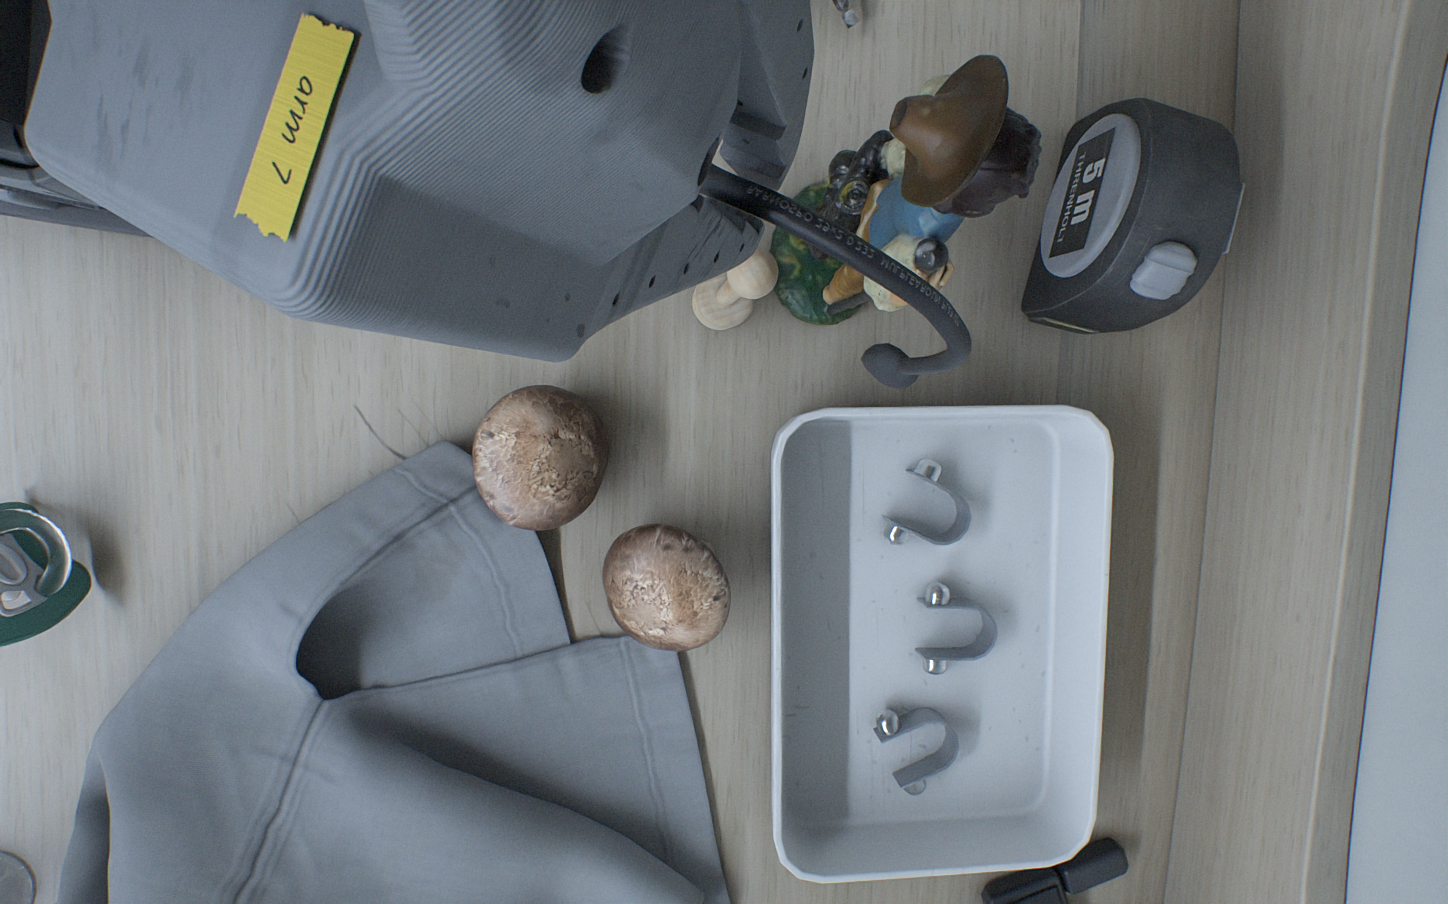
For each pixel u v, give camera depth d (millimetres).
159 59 53
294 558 271
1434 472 241
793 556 306
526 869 283
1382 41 242
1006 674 318
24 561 267
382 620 294
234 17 50
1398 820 251
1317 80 265
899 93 295
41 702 291
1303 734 266
